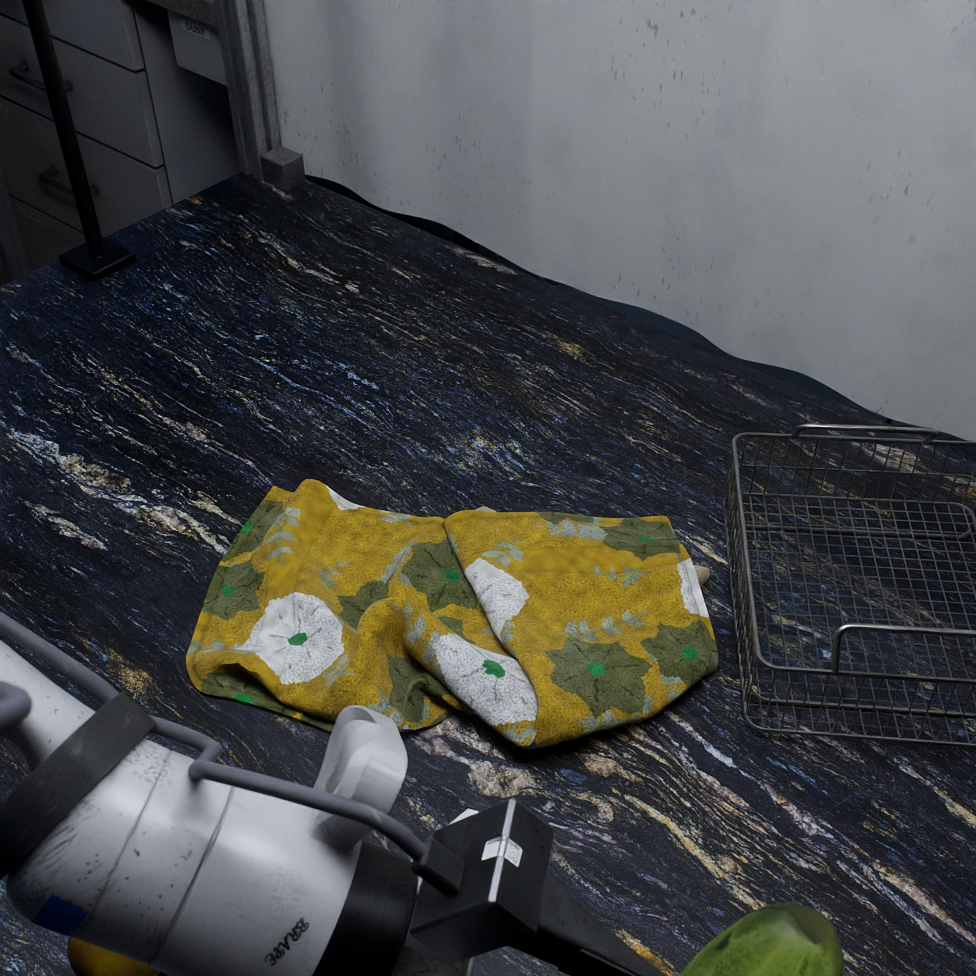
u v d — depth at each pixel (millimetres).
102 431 1261
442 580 1101
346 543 1137
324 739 981
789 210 1234
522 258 1484
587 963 530
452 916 438
